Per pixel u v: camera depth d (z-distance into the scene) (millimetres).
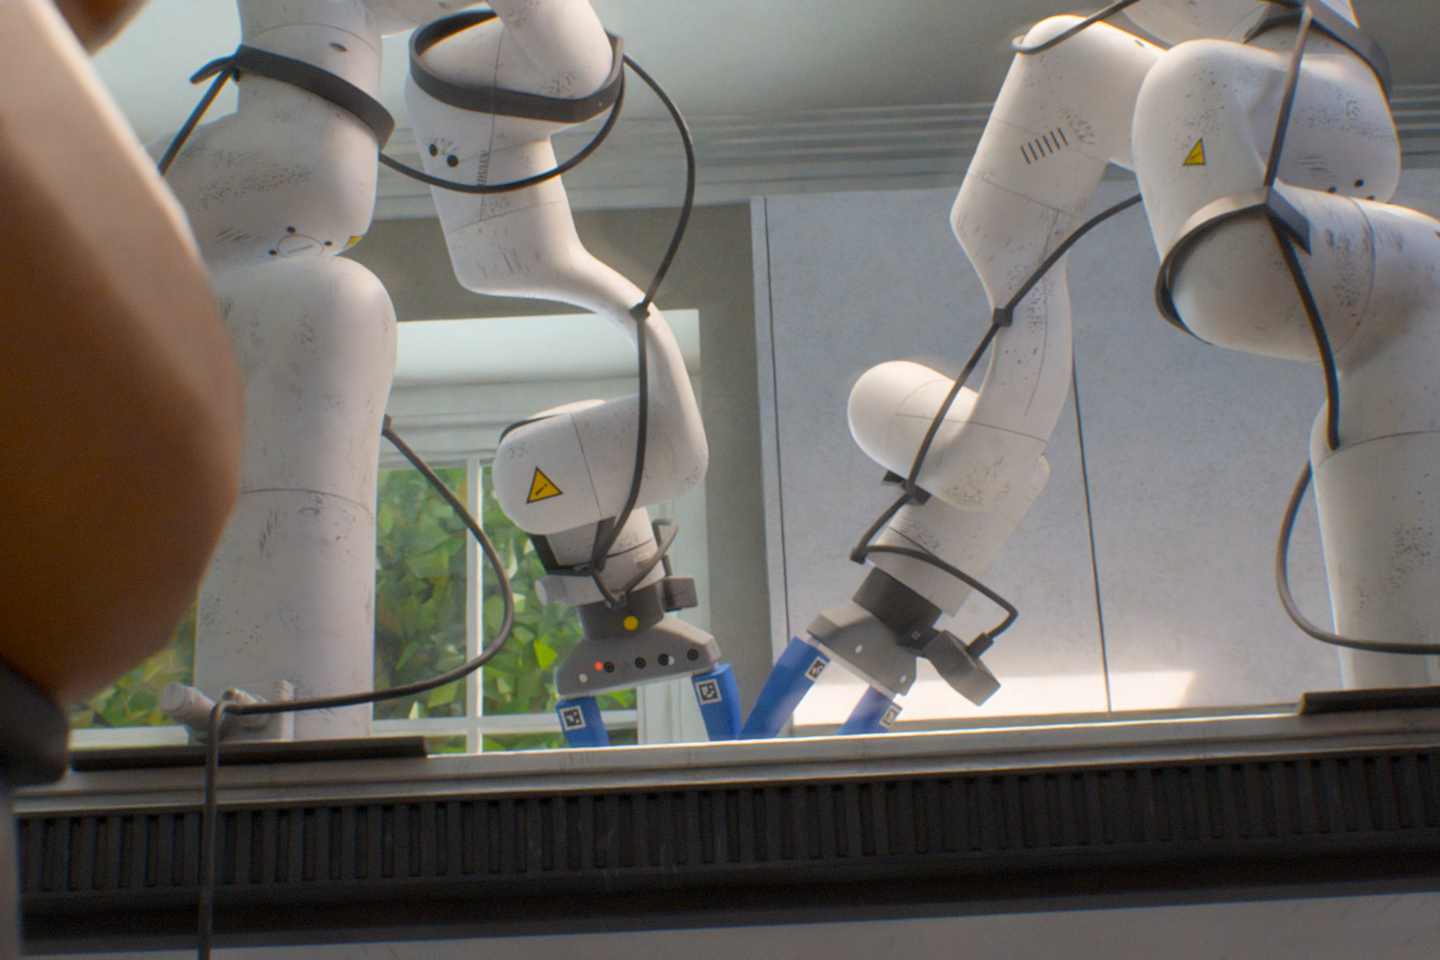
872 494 3167
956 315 3270
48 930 1189
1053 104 1631
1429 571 1271
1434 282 1347
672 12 3427
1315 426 1352
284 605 1288
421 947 1371
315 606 1293
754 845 1154
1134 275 3289
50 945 1198
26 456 267
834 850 1151
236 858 1160
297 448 1325
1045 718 3121
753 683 3434
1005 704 3047
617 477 1616
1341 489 1315
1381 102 1431
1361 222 1344
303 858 1160
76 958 1370
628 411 1625
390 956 1389
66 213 249
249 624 1284
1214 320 1335
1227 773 1159
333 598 1302
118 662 331
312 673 1278
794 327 3268
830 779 1164
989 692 1704
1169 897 1190
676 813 1164
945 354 3247
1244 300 1320
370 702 1243
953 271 3297
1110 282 3285
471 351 3773
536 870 1152
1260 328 1332
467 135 1602
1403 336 1341
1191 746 1214
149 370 275
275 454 1322
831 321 3270
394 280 3707
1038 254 1648
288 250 1431
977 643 1693
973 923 1367
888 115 3683
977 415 1623
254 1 1473
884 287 3289
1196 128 1369
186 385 285
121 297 264
